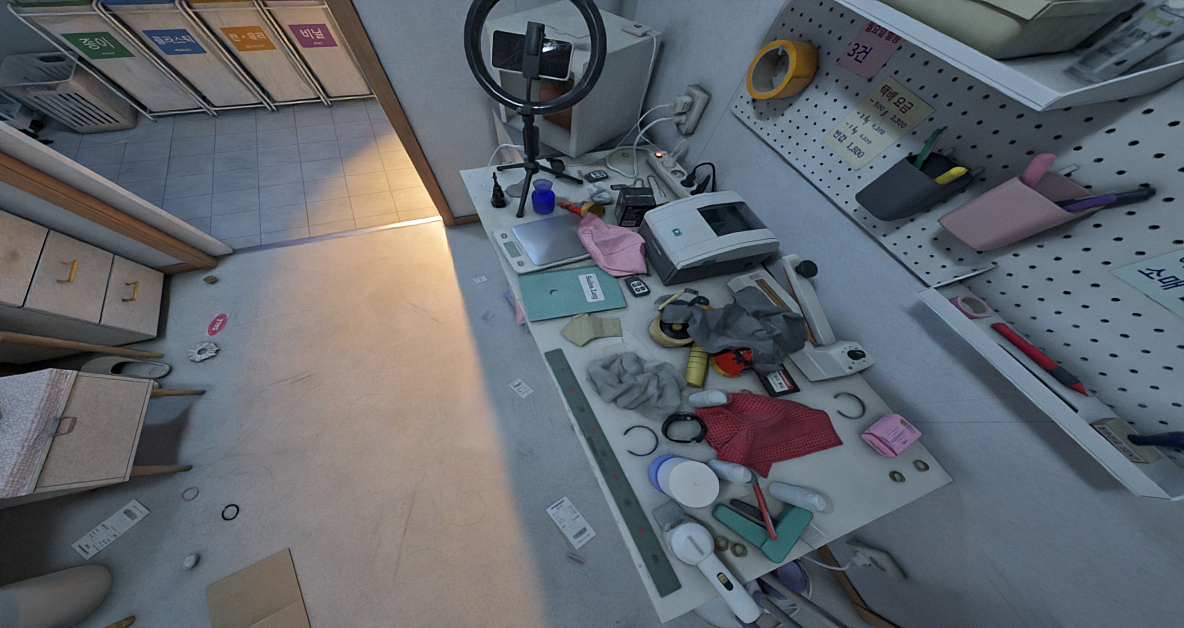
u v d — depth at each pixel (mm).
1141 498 447
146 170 1778
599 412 648
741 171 844
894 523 829
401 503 1131
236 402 1247
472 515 1130
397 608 999
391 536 1084
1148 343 384
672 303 785
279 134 2003
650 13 921
